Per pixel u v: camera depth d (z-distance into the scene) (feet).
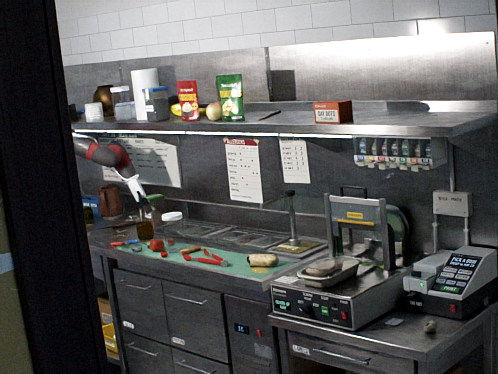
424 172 9.573
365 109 9.952
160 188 13.393
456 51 8.882
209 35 11.756
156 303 11.221
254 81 11.282
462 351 8.819
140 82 11.834
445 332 8.290
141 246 11.366
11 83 2.264
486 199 9.028
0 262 2.326
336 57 10.145
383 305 8.956
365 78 9.893
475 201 9.142
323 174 10.747
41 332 2.392
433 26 9.042
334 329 8.768
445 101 9.093
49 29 2.343
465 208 9.125
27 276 2.346
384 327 8.648
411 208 9.828
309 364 10.159
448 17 8.872
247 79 11.373
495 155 8.820
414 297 8.838
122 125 11.916
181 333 10.953
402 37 9.362
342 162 10.464
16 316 2.375
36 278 2.369
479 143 8.684
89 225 13.317
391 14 9.418
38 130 2.342
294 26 10.550
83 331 2.506
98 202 13.766
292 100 10.850
